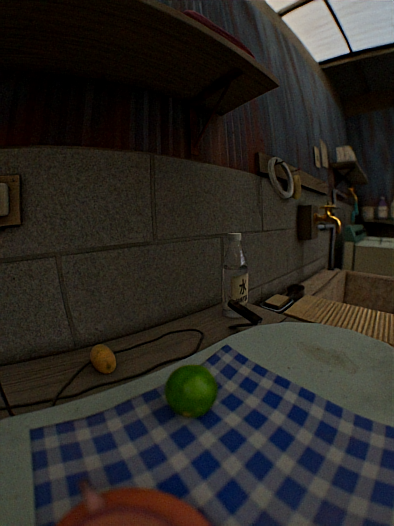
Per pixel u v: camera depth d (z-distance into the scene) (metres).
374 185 1.546
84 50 0.203
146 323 0.416
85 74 0.261
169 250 0.437
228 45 0.231
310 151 0.901
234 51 0.242
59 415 0.147
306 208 0.773
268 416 0.157
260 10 0.623
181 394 0.155
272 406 0.170
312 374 0.207
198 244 0.485
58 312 0.302
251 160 0.584
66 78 0.258
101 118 0.314
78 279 0.323
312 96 0.964
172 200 0.429
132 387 0.209
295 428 0.136
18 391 0.188
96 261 0.342
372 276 0.871
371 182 1.567
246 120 0.559
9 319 0.246
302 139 0.839
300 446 0.115
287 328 0.332
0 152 0.214
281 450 0.116
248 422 0.154
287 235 0.763
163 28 0.188
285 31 0.791
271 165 0.564
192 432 0.147
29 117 0.232
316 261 1.026
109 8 0.137
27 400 0.178
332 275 0.955
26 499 0.052
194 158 0.452
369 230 1.662
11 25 0.106
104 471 0.097
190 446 0.131
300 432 0.130
